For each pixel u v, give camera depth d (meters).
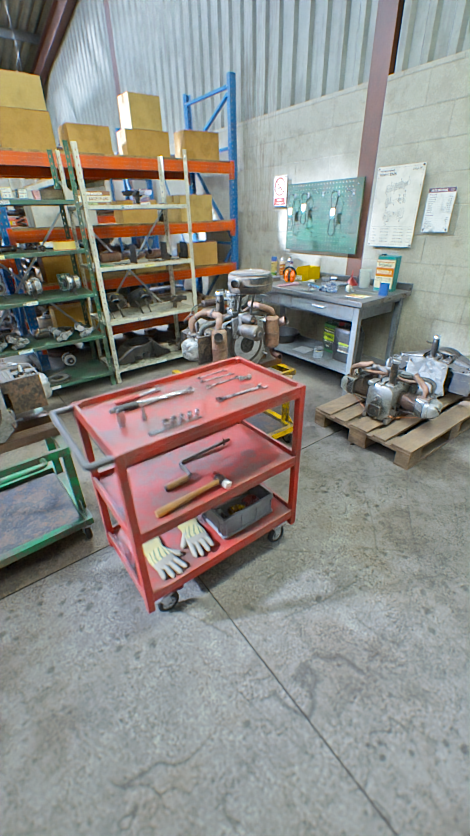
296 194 3.836
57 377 3.527
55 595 1.666
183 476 1.512
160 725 1.232
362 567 1.752
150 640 1.478
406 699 1.278
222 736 1.202
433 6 2.539
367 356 3.620
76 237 3.466
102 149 3.528
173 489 1.491
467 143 2.618
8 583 1.727
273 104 3.805
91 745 1.191
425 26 2.629
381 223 3.232
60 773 1.133
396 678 1.336
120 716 1.257
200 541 1.639
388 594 1.626
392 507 2.097
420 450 2.393
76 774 1.130
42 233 3.465
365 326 3.740
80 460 1.067
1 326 5.888
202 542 1.628
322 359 3.581
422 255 3.091
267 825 1.026
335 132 3.367
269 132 3.953
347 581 1.688
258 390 1.496
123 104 3.587
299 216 3.891
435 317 3.161
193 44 4.489
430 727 1.208
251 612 1.570
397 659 1.392
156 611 1.585
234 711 1.261
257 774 1.119
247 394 1.466
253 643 1.457
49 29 7.327
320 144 3.522
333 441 2.710
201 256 4.591
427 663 1.377
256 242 4.626
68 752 1.177
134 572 1.497
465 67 2.502
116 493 1.479
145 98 3.577
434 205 2.858
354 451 2.591
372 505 2.115
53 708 1.283
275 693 1.304
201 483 1.519
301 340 4.123
